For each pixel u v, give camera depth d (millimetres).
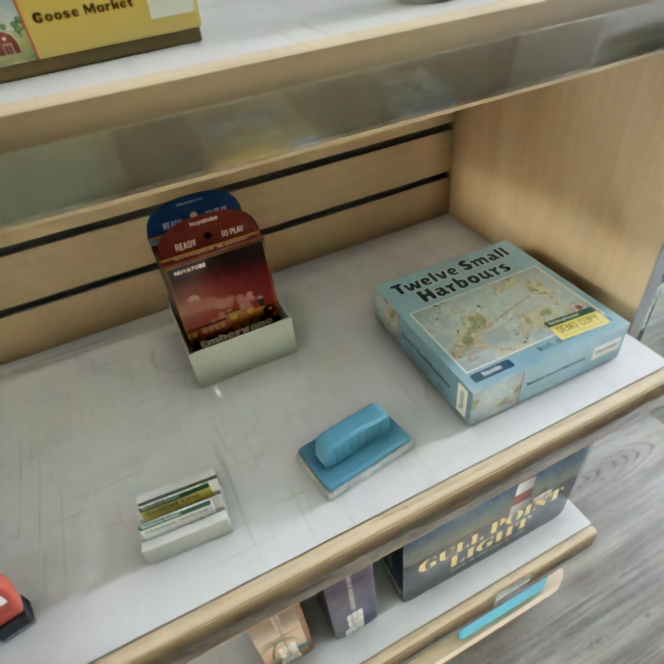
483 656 1029
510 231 727
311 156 684
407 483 474
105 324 689
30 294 622
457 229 807
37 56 190
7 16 179
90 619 406
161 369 621
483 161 727
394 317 592
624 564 1139
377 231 808
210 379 587
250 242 534
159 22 205
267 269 563
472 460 486
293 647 655
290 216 722
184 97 175
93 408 581
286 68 185
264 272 563
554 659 1014
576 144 573
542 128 609
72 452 536
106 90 168
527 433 504
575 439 515
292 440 523
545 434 500
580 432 511
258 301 582
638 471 1309
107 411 576
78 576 434
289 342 609
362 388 569
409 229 820
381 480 479
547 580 1011
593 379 549
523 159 655
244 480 492
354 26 213
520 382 504
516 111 637
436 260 747
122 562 440
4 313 634
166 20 206
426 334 546
